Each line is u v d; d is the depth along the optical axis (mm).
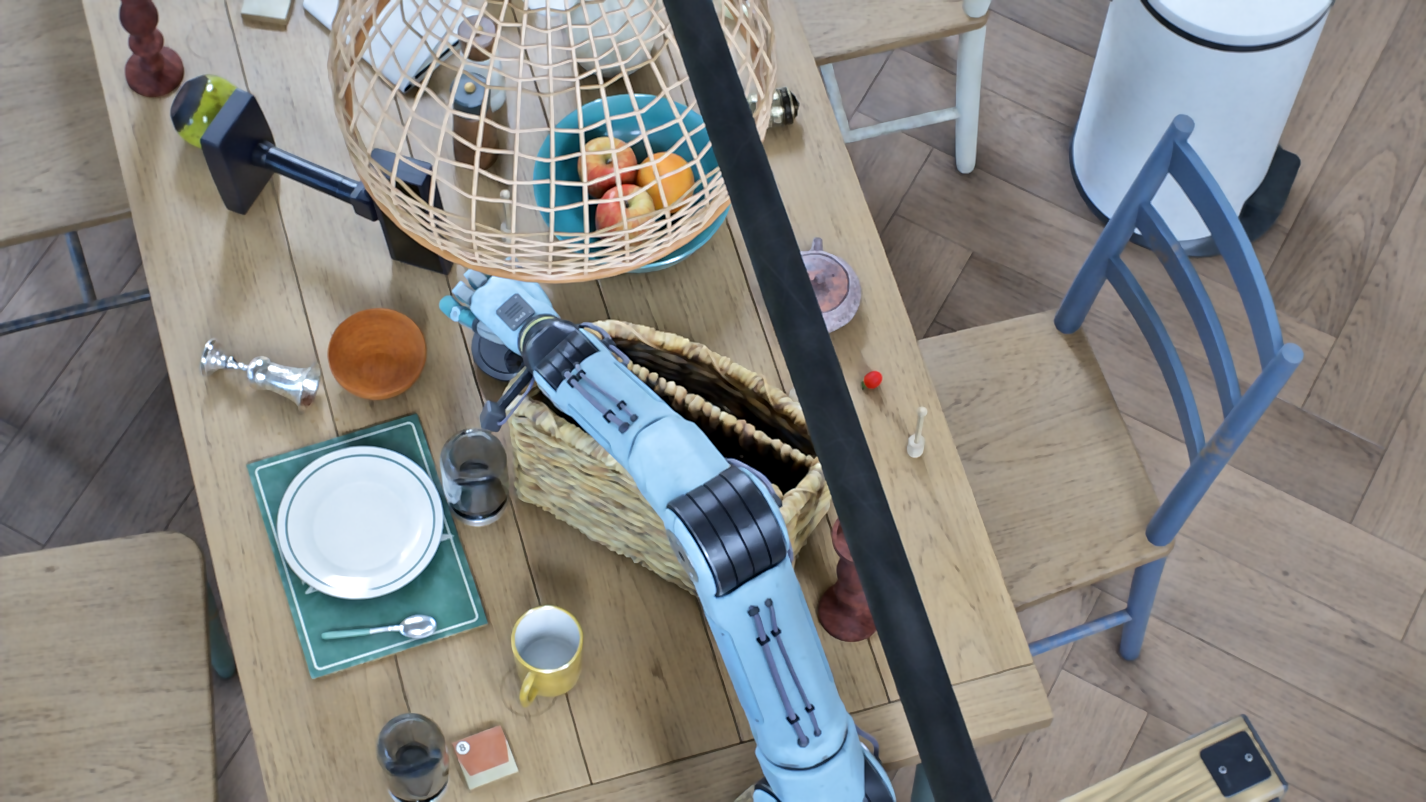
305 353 3455
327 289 3496
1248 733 2227
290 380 3384
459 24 3658
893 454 3413
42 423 4233
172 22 3665
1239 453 4258
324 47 3653
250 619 3299
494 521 3362
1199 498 3576
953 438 3752
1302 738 4058
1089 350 3816
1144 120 4145
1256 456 4256
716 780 3225
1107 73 4173
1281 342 3313
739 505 2713
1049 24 4594
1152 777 2209
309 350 3457
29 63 3979
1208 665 4104
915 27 4041
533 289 3167
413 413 3423
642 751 3238
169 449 4219
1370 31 4603
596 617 3310
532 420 3145
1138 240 4408
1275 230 4432
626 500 3187
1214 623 4134
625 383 2926
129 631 3603
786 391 3448
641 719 3256
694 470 2764
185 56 3642
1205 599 4150
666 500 2768
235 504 3364
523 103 3622
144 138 3586
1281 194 4381
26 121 3936
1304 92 4547
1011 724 3263
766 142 3605
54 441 4220
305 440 3403
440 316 3483
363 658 3275
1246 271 3373
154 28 3516
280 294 3491
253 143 3464
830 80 4324
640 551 3296
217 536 3345
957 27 4048
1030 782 4019
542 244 2449
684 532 2710
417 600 3309
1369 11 4620
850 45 4025
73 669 3578
